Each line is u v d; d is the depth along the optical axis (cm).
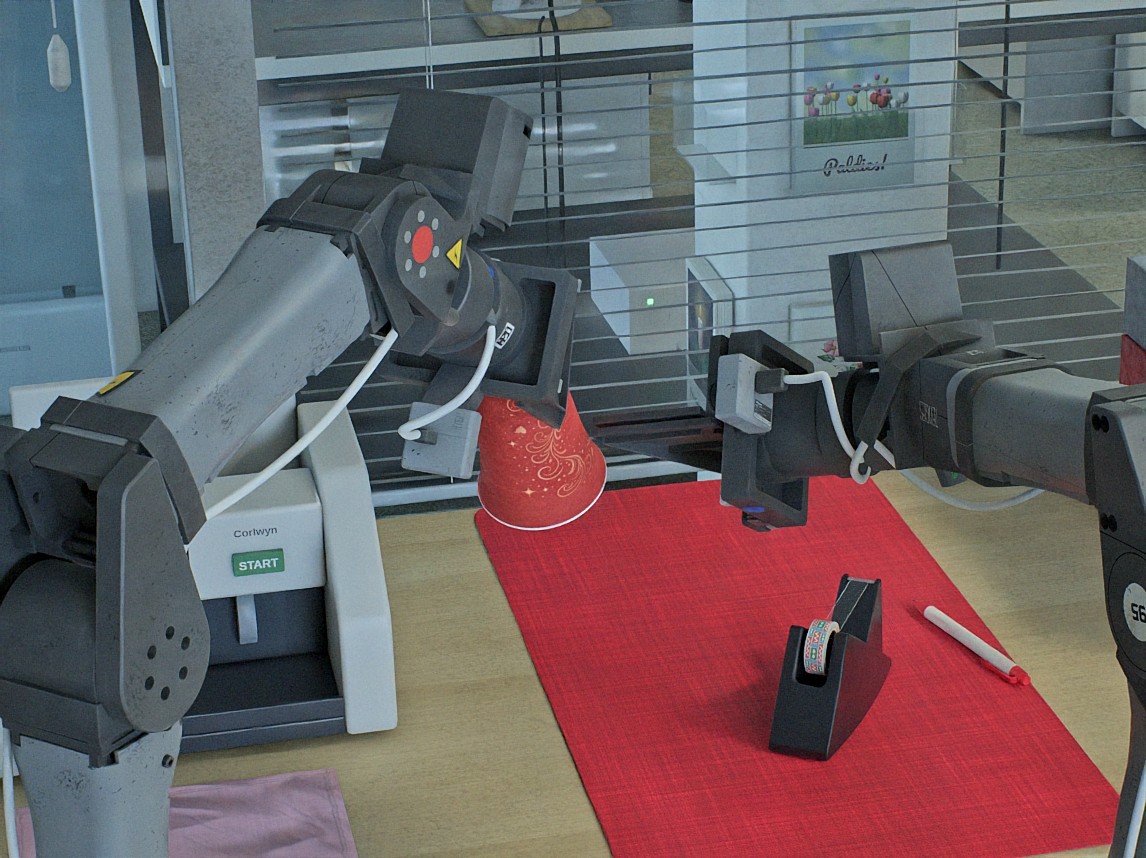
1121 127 603.3
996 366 129.3
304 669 174.1
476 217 126.8
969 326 138.8
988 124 616.1
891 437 137.9
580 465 151.4
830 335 242.5
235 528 167.8
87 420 109.1
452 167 128.0
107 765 109.4
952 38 240.1
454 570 192.7
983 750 165.5
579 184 518.8
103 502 105.1
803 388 144.5
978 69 632.7
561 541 196.4
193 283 192.9
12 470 108.9
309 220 119.9
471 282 128.4
